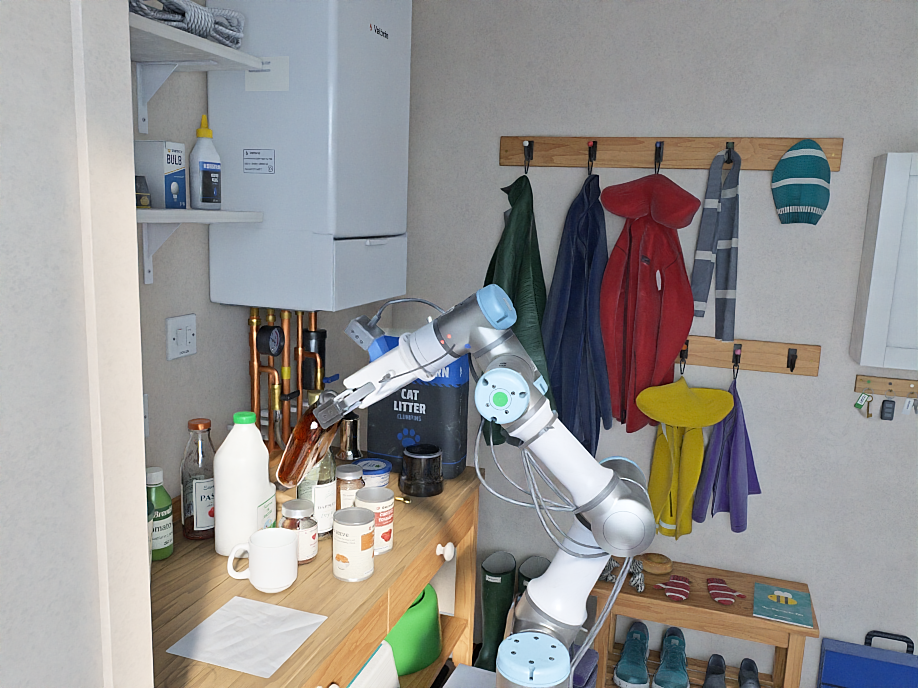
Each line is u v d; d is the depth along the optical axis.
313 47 1.465
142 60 1.352
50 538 0.658
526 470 0.896
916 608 2.206
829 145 2.080
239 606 1.244
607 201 2.144
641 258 2.208
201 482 1.458
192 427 1.454
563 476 0.899
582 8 2.248
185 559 1.401
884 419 2.123
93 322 0.678
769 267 2.192
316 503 1.475
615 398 2.306
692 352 2.280
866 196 2.086
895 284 1.949
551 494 2.512
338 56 1.469
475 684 1.195
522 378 0.881
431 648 1.791
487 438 2.375
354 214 1.594
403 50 1.759
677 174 2.234
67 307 0.653
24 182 0.602
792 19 2.078
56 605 0.671
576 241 2.250
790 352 2.190
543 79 2.315
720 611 2.088
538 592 1.026
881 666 2.165
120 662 0.748
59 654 0.680
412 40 2.428
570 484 0.899
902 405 2.137
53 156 0.626
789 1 2.073
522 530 2.565
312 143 1.497
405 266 1.888
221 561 1.398
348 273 1.592
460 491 1.791
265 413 1.850
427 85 2.435
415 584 1.556
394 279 1.829
